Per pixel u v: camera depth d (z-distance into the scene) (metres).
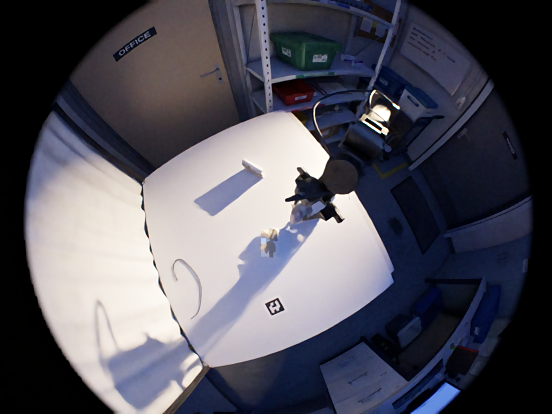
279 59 0.727
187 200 0.674
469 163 0.751
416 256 1.331
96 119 0.372
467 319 0.333
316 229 0.627
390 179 1.569
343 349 1.129
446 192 1.278
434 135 1.023
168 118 0.878
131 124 0.682
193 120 1.043
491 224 0.513
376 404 0.291
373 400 0.344
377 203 1.497
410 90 0.704
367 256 0.592
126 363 0.157
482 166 0.563
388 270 0.571
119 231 0.438
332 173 0.243
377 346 0.997
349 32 0.536
